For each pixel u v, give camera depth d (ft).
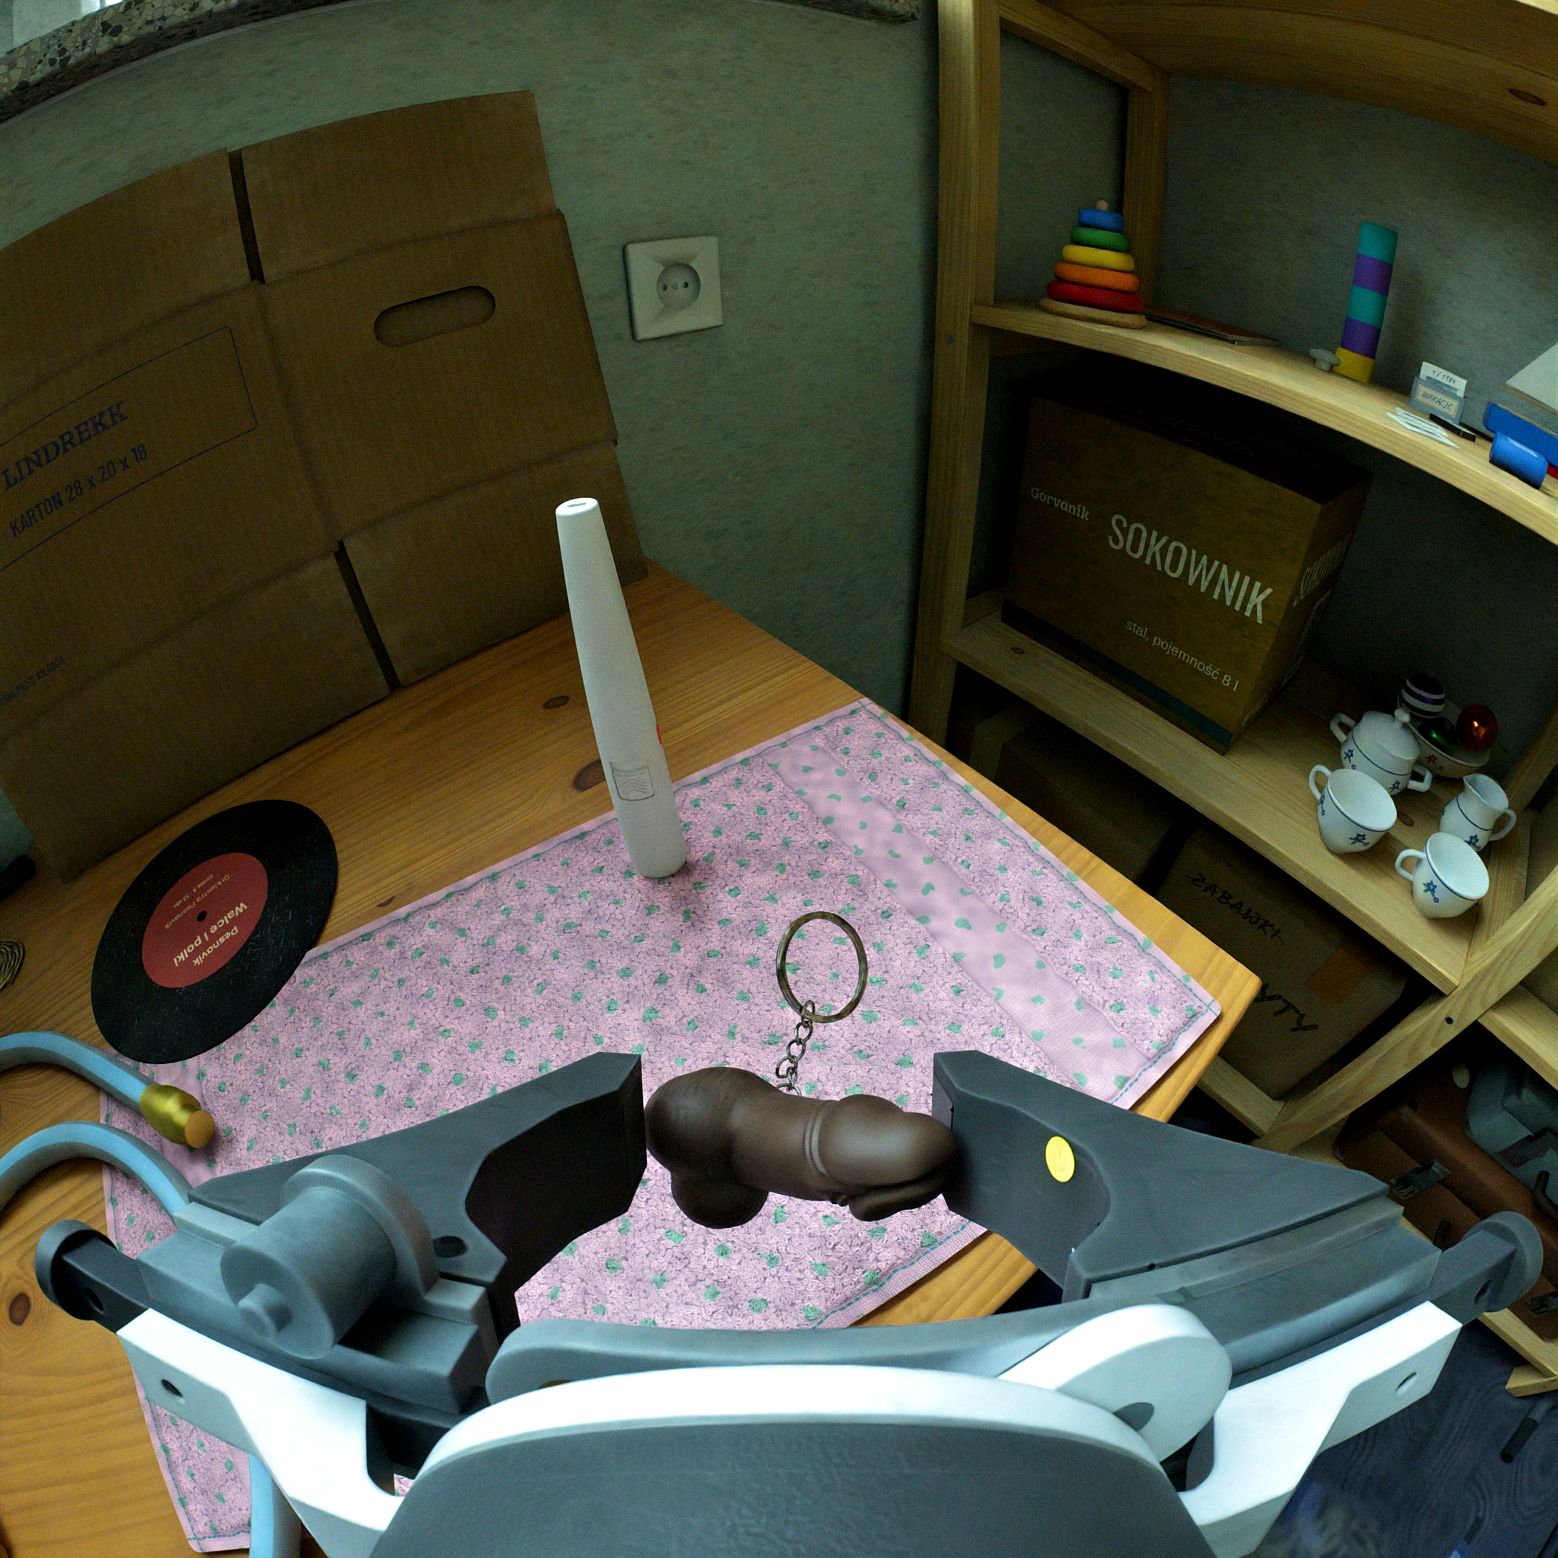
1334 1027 2.054
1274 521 1.656
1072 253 1.610
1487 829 1.622
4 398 0.578
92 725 0.913
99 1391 0.330
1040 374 2.540
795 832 1.009
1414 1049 1.614
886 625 2.826
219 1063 0.712
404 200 0.924
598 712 0.757
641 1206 0.633
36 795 0.855
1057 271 1.686
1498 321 1.273
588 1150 0.335
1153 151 1.831
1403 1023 1.716
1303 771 2.122
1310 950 2.055
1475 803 1.632
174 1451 0.310
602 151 1.145
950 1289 0.567
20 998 0.738
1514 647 1.816
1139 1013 0.768
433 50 0.765
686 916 0.908
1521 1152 1.409
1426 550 2.008
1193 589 2.007
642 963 0.857
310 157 0.759
